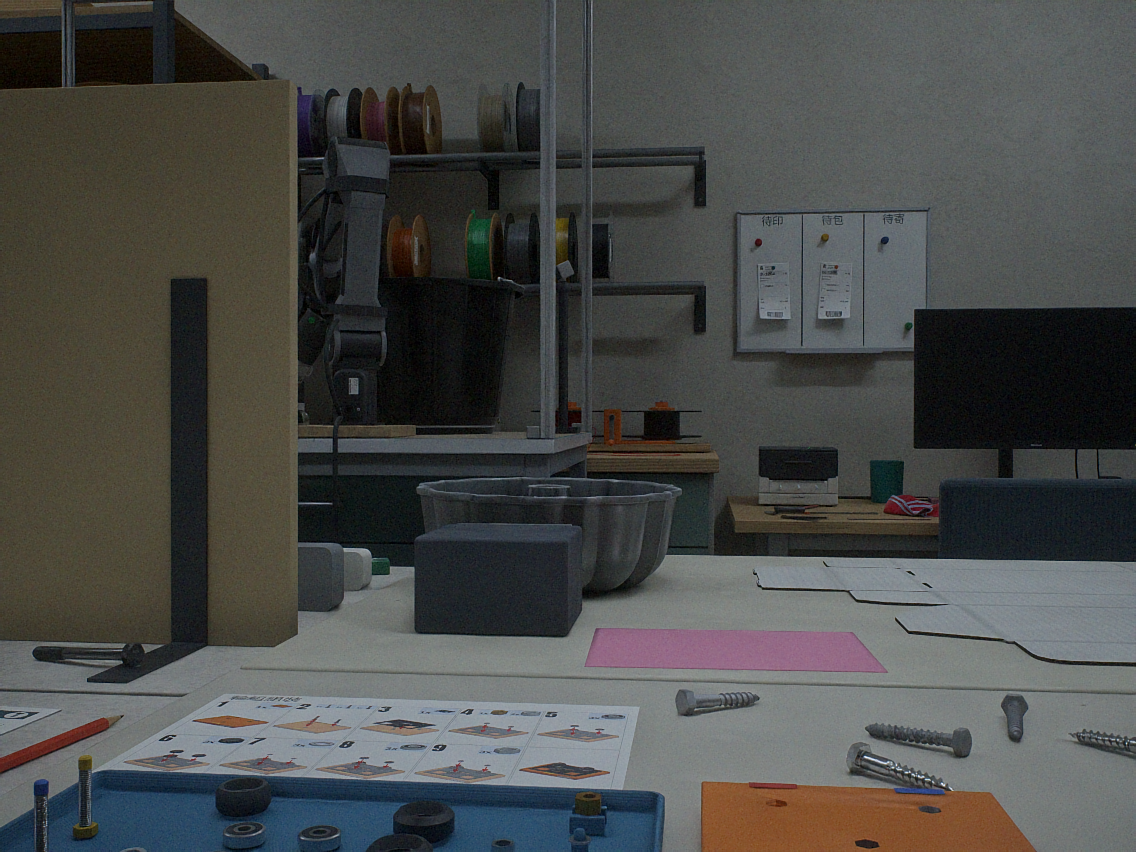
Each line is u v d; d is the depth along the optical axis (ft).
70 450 3.086
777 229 9.664
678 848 1.448
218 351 3.034
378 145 5.656
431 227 10.050
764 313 9.636
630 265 9.846
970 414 8.520
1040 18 9.430
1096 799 1.636
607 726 2.010
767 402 9.718
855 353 9.513
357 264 5.573
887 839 1.374
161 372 3.054
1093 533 7.047
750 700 2.157
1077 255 9.411
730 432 9.756
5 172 3.102
